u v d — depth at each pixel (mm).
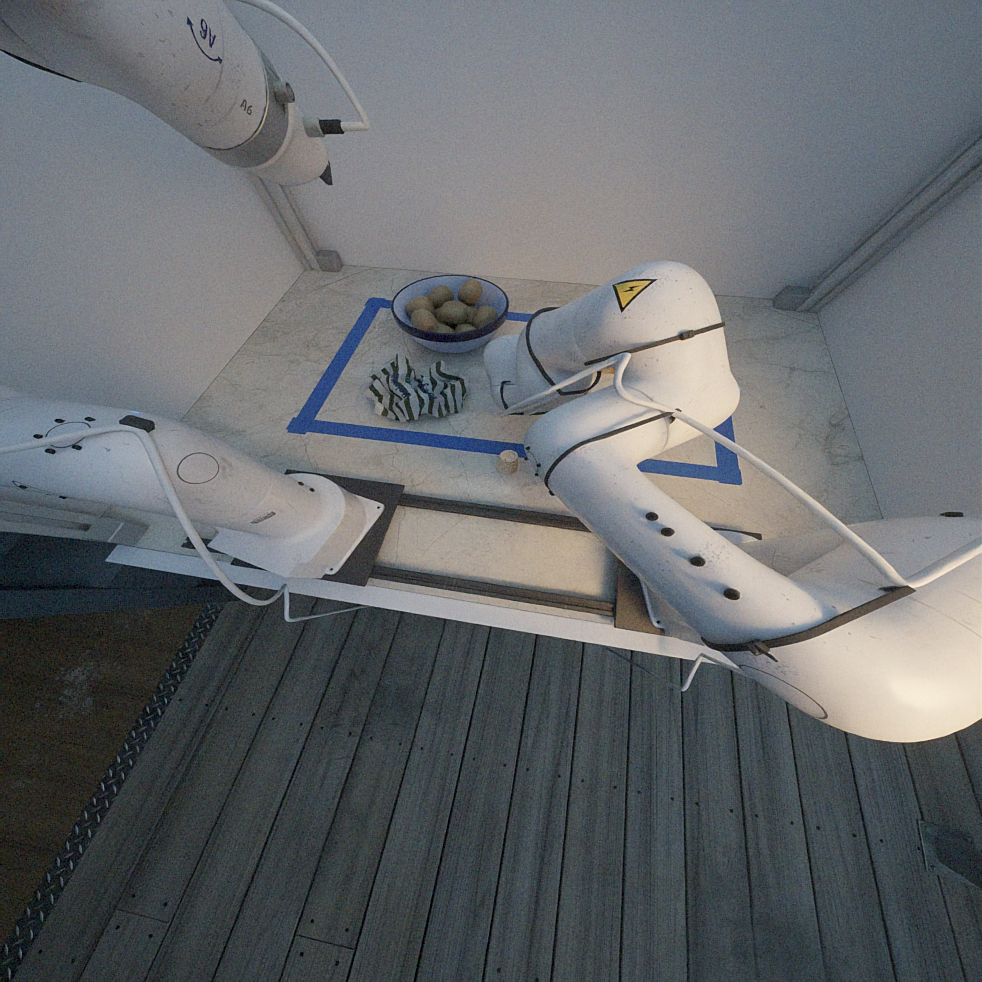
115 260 427
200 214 512
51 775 881
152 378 498
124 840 822
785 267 613
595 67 416
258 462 276
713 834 813
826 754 881
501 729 915
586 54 407
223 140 205
